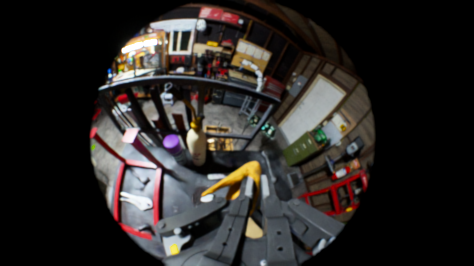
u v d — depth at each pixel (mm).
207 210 50
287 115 2414
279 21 834
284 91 2555
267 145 2044
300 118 2060
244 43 1429
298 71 1866
